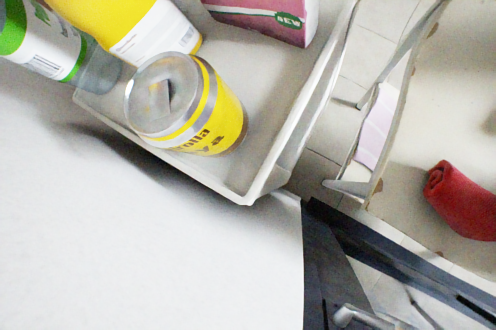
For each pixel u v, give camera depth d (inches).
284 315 4.90
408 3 32.00
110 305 2.78
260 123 8.77
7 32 5.45
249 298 5.09
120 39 5.60
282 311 5.05
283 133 8.28
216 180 9.16
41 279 2.37
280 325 4.43
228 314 4.17
